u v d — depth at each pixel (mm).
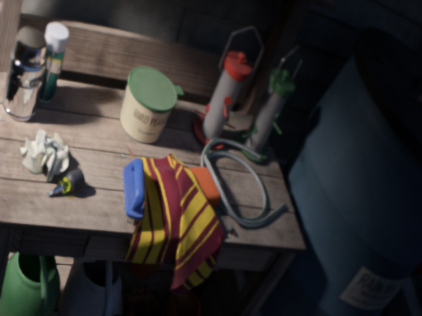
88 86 1720
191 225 1494
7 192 1426
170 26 1737
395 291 1663
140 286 1993
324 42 1806
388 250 1512
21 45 1424
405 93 1410
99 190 1505
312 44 1808
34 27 1614
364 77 1441
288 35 1654
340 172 1549
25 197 1432
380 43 1545
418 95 1433
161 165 1594
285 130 2080
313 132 1682
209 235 1507
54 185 1476
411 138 1326
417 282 2433
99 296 1827
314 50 1838
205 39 1778
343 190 1547
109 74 1755
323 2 1437
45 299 1686
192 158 1667
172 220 1485
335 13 1722
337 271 1651
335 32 1783
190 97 1942
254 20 1735
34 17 1599
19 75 1466
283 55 1707
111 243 1524
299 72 1891
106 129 1637
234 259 1640
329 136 1593
